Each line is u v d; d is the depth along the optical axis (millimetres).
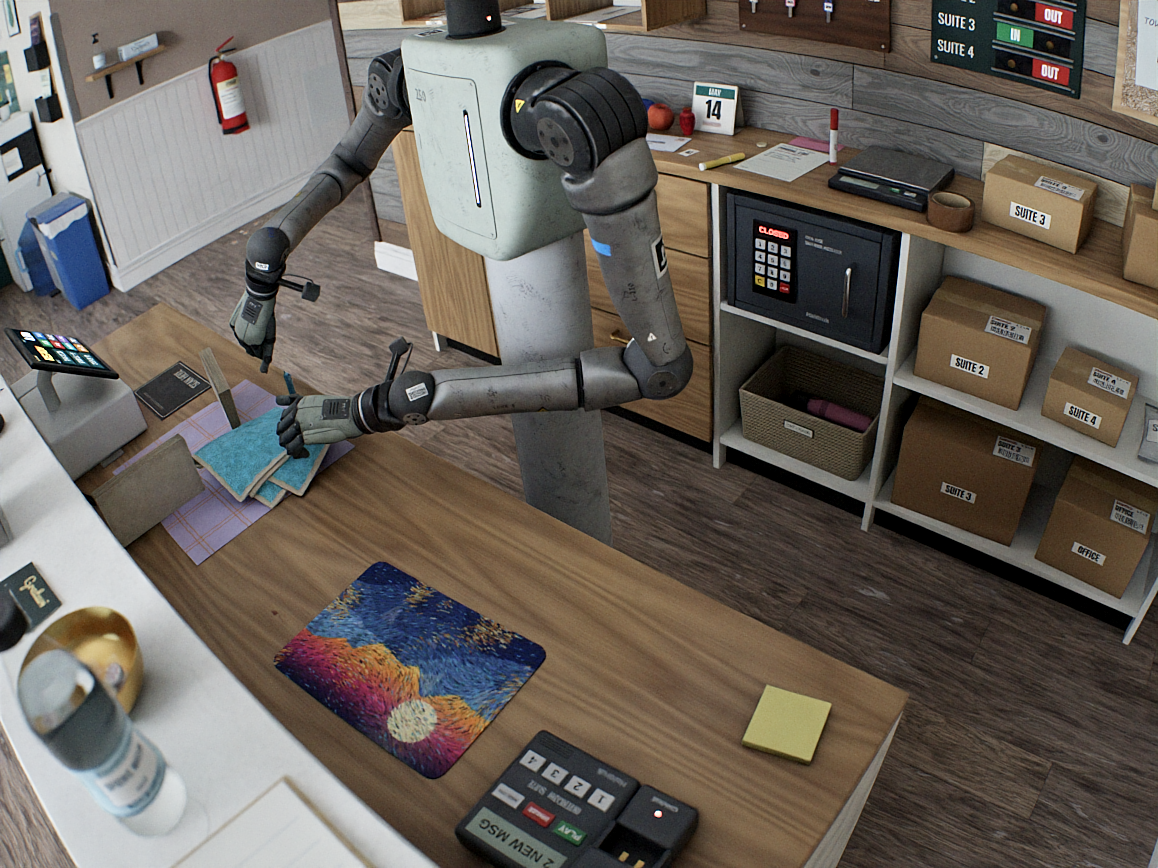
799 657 899
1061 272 1346
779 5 1747
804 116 1903
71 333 3434
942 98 1637
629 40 2095
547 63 916
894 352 1725
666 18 1780
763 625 941
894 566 1953
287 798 478
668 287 1019
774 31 1799
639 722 853
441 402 1085
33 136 3654
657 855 714
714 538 2093
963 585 1875
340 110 4394
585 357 1096
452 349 2905
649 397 1104
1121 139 1390
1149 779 1349
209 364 1310
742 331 2131
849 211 1597
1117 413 1461
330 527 1131
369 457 1248
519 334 1229
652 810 727
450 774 816
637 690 887
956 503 1846
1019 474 1692
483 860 733
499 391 1088
